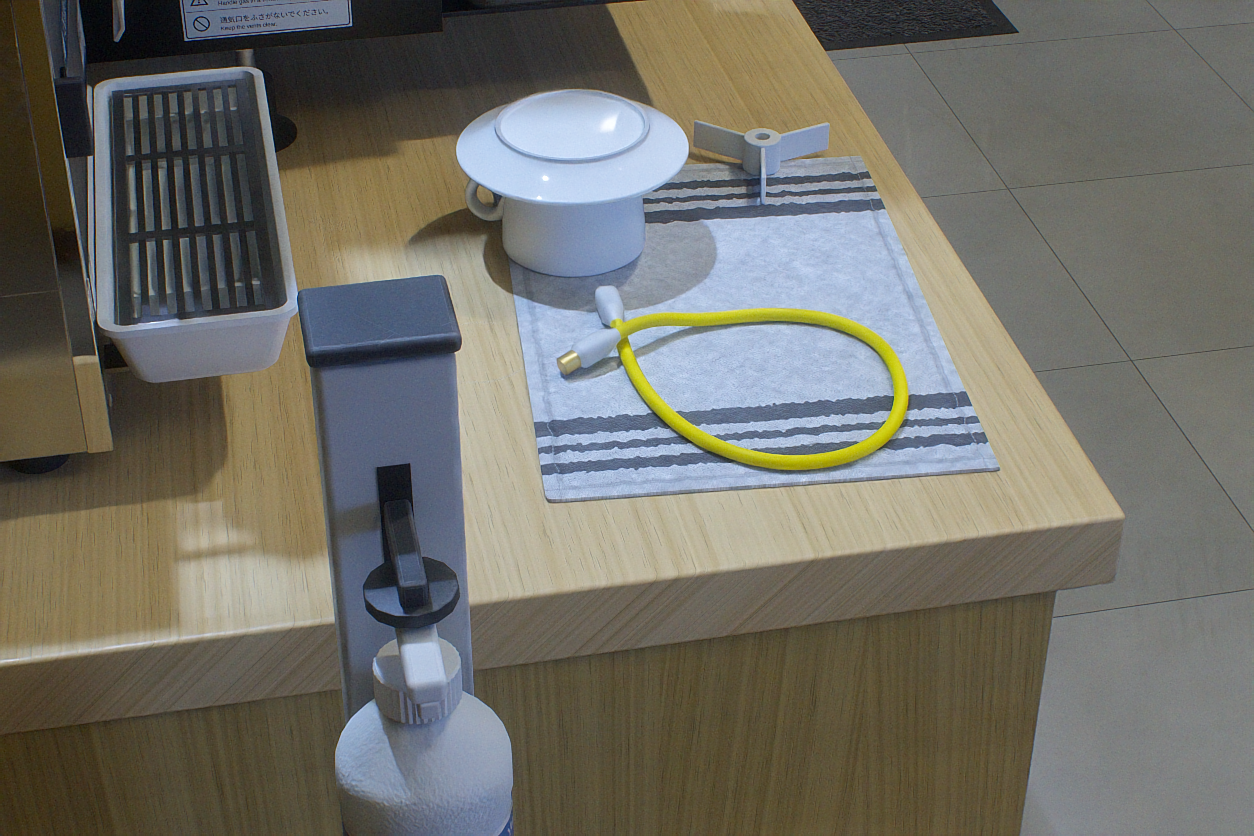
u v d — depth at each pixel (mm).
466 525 1095
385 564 772
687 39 1557
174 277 1193
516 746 1111
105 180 1201
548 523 1096
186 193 1194
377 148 1422
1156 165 3155
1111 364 2729
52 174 1016
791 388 1190
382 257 1309
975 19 3553
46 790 1064
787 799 1174
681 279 1284
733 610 1083
